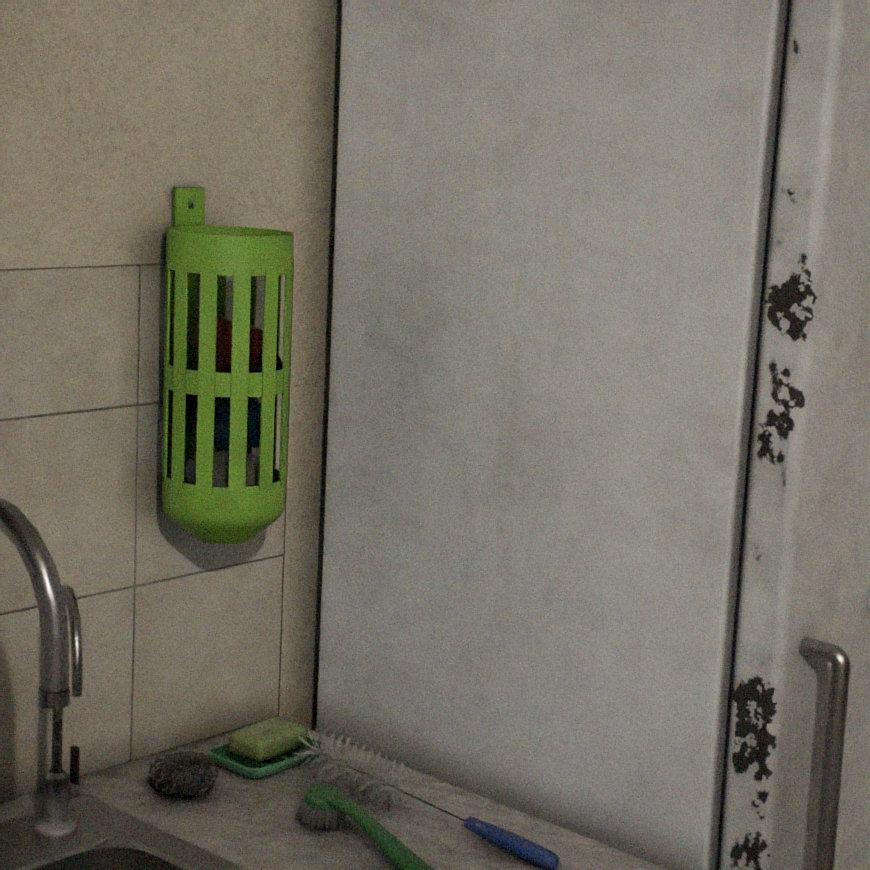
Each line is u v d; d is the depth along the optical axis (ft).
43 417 6.020
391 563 6.710
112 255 6.122
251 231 6.379
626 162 5.799
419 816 6.177
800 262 5.412
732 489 5.662
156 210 6.230
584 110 5.890
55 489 6.103
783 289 5.460
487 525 6.366
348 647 6.915
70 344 6.053
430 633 6.612
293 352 6.819
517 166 6.102
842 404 5.634
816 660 5.773
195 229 6.330
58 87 5.861
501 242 6.185
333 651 6.974
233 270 5.994
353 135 6.606
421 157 6.392
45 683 4.962
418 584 6.627
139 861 5.828
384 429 6.660
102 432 6.210
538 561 6.225
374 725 6.863
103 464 6.236
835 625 5.829
